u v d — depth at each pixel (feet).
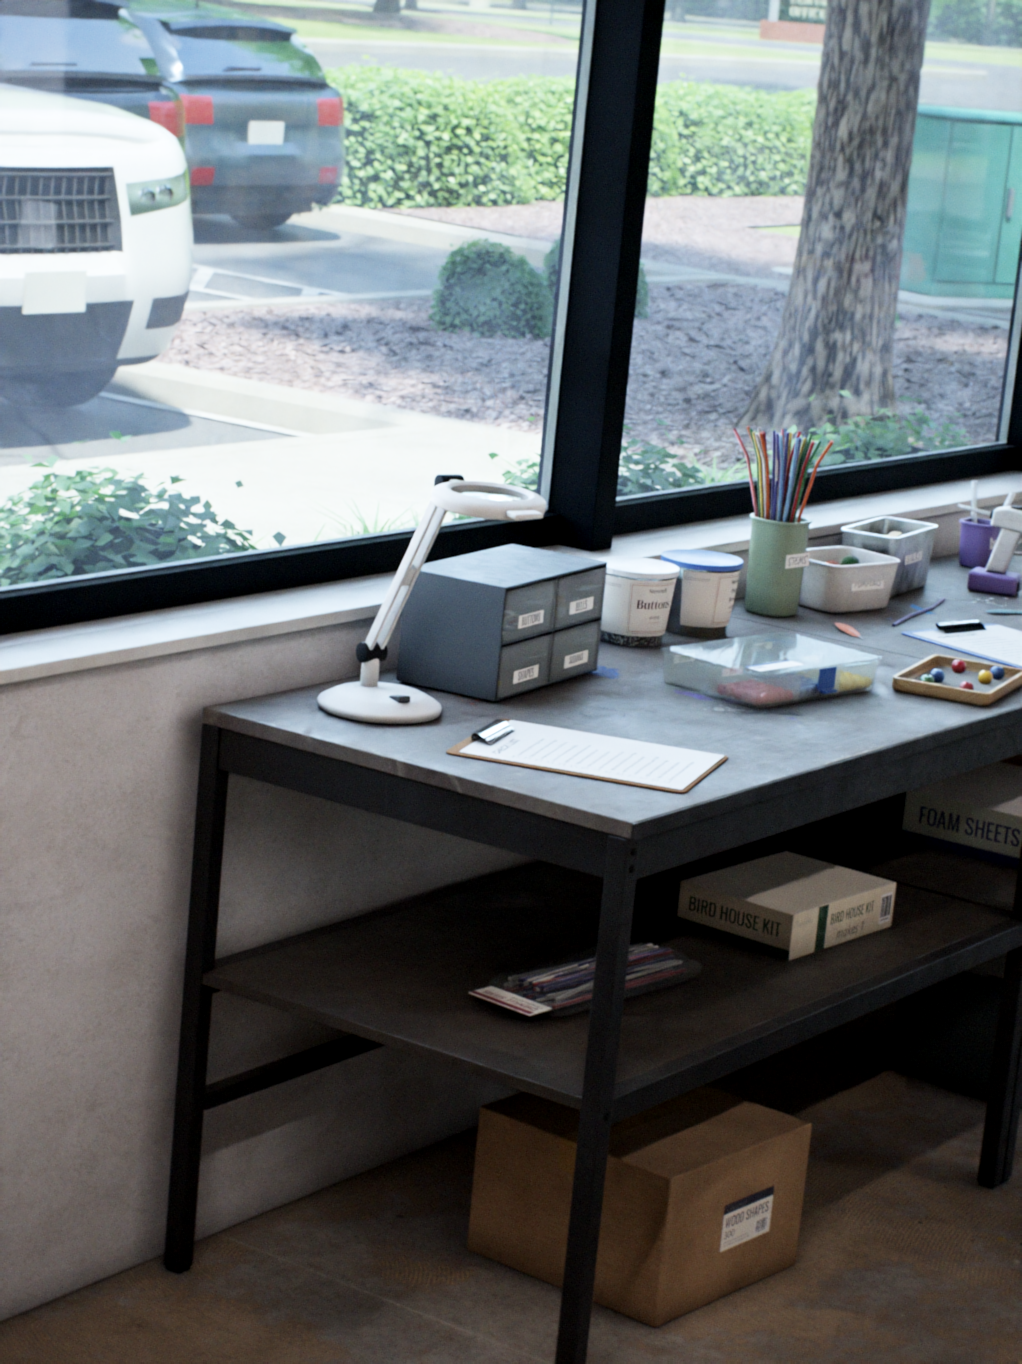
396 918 14.821
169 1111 14.112
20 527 19.646
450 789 12.836
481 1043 13.198
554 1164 14.262
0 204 37.664
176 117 54.770
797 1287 14.588
